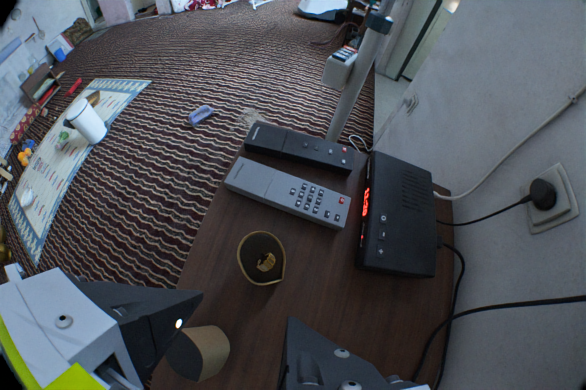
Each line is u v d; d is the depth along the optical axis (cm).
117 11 161.0
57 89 86.8
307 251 23.5
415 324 20.6
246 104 103.7
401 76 157.8
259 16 186.8
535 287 10.6
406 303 21.9
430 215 24.6
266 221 24.3
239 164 25.0
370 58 34.6
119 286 5.1
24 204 40.9
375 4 151.4
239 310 19.1
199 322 17.4
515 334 10.3
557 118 10.3
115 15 167.8
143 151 80.3
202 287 19.4
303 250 23.5
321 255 23.5
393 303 21.8
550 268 9.4
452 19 36.9
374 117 116.6
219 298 19.2
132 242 61.3
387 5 23.5
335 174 29.1
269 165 28.0
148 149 81.3
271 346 17.7
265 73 120.8
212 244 21.9
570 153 8.6
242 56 129.4
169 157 81.5
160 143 84.0
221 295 19.4
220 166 83.9
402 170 27.2
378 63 141.4
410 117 64.1
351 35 157.9
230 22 168.8
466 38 31.4
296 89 116.4
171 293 7.2
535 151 14.9
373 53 33.4
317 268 22.7
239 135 93.0
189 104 98.5
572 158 8.3
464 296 22.3
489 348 12.8
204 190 77.7
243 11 195.9
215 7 205.6
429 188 26.7
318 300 21.0
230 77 114.3
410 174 27.2
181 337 12.0
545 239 11.4
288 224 24.6
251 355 16.8
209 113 92.5
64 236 50.4
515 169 18.8
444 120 42.1
